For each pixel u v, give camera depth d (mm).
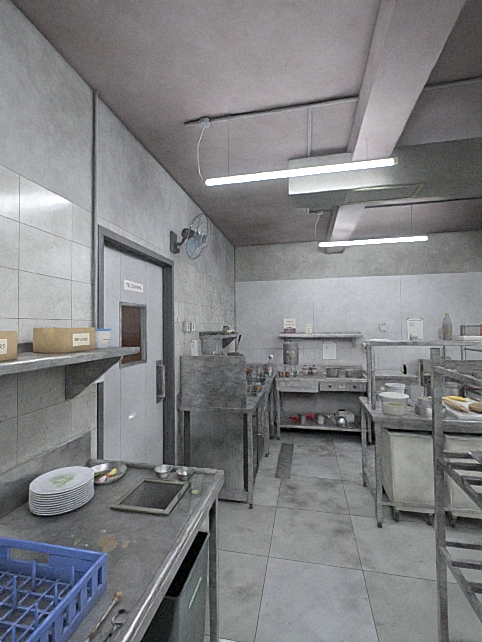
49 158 1466
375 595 1811
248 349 5142
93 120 1778
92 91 1774
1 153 1233
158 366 2674
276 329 5055
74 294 1609
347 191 2215
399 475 2444
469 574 1956
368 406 2736
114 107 1917
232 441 2783
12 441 1258
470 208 3654
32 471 1312
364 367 4760
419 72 1401
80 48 1510
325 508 2679
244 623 1649
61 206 1533
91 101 1764
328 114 2001
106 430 1973
